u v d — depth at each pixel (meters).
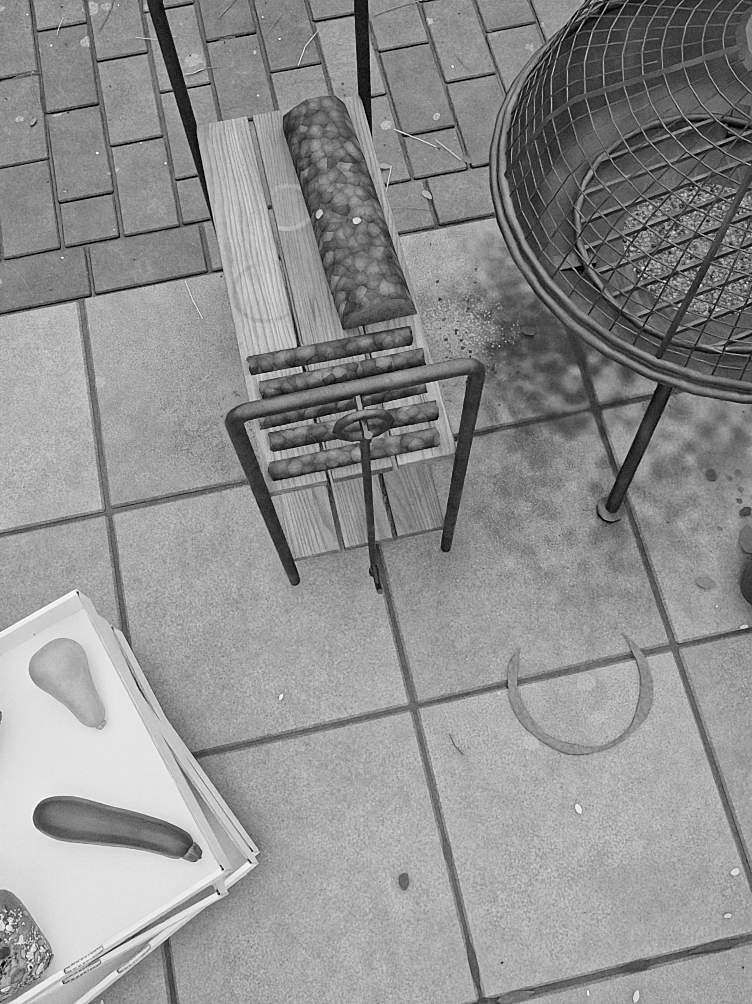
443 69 1.805
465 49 1.820
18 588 1.475
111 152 1.755
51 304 1.653
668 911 1.306
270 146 1.259
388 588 1.473
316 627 1.447
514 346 1.604
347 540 1.367
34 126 1.776
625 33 1.278
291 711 1.405
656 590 1.465
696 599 1.452
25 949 1.036
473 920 1.306
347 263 1.154
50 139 1.764
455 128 1.766
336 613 1.454
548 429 1.551
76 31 1.852
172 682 1.423
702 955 1.290
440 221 1.690
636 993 1.270
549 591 1.460
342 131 1.217
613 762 1.375
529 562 1.476
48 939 1.092
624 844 1.337
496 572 1.472
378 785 1.368
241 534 1.500
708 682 1.410
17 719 1.177
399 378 0.888
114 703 1.182
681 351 1.222
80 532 1.505
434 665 1.425
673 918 1.303
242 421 0.886
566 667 1.424
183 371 1.597
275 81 1.801
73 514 1.515
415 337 1.160
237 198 1.232
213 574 1.478
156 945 1.169
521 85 1.185
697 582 1.458
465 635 1.440
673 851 1.333
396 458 1.108
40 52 1.835
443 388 1.580
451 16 1.848
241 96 1.792
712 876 1.321
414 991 1.278
